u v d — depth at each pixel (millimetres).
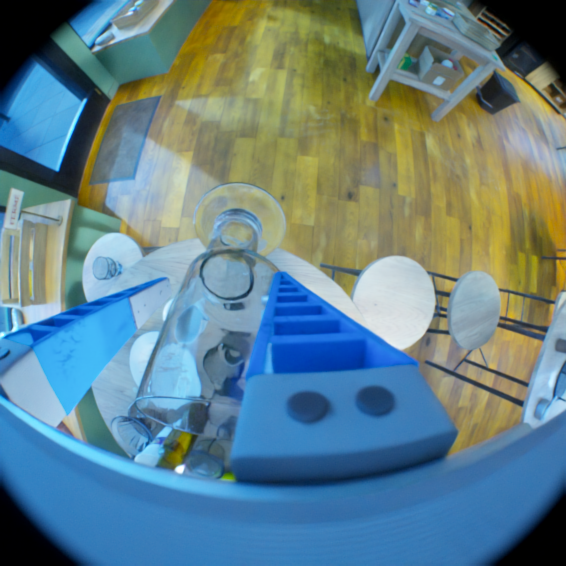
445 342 1511
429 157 1449
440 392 1530
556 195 1504
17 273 811
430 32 616
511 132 1455
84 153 1303
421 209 1464
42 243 831
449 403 1540
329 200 1446
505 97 1084
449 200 1467
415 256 1477
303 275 461
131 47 927
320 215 1449
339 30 1367
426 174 1454
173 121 1386
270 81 1391
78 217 972
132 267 450
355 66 1397
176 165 1406
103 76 1090
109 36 748
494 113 1394
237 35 1349
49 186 1040
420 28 617
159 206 1416
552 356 500
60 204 859
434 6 454
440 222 1472
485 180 1469
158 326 457
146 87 1354
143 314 78
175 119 1386
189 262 454
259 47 1366
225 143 1409
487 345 1529
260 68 1381
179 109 1382
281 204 1439
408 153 1444
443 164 1454
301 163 1430
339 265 1465
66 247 899
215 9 1306
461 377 1112
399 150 1441
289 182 1434
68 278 958
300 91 1402
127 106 1353
